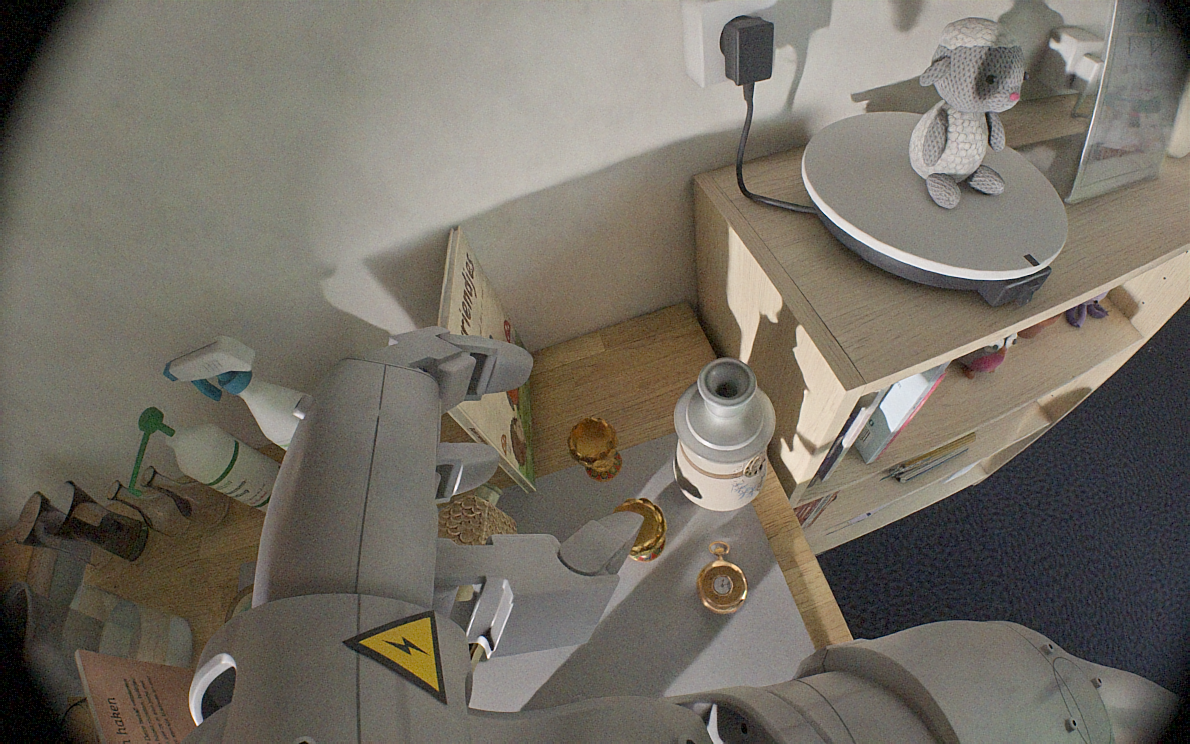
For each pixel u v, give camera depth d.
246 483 0.508
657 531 0.394
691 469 0.397
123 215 0.319
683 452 0.396
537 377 0.613
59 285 0.333
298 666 0.054
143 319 0.407
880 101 0.455
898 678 0.086
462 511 0.413
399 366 0.130
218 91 0.282
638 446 0.526
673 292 0.625
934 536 1.116
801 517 0.731
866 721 0.076
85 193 0.286
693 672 0.385
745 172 0.467
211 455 0.459
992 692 0.082
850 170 0.374
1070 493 1.071
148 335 0.425
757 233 0.410
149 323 0.414
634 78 0.382
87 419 0.478
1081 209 0.359
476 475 0.218
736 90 0.413
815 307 0.351
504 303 0.558
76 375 0.420
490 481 0.537
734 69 0.334
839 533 1.103
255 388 0.431
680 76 0.390
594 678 0.396
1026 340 0.626
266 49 0.275
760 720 0.075
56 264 0.316
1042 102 0.476
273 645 0.056
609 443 0.453
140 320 0.406
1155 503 0.968
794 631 0.388
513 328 0.586
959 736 0.071
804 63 0.403
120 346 0.419
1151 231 0.326
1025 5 0.373
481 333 0.452
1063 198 0.371
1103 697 0.100
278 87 0.300
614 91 0.388
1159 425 1.084
